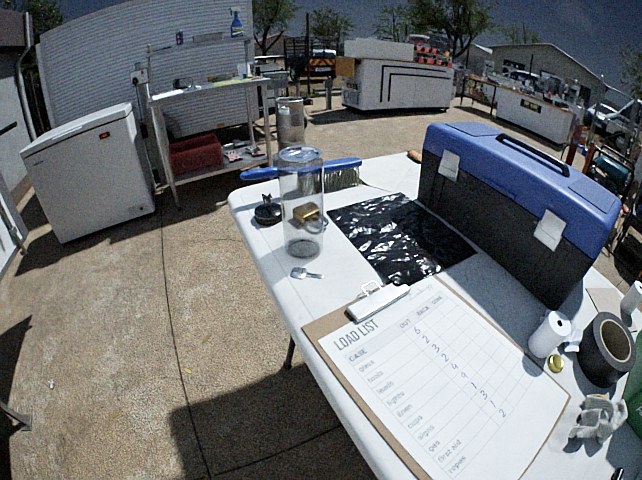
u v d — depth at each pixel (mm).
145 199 1818
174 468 663
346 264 446
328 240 495
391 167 742
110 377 915
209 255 1576
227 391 940
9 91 1980
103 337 1075
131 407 826
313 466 717
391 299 371
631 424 129
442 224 521
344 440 792
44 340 983
